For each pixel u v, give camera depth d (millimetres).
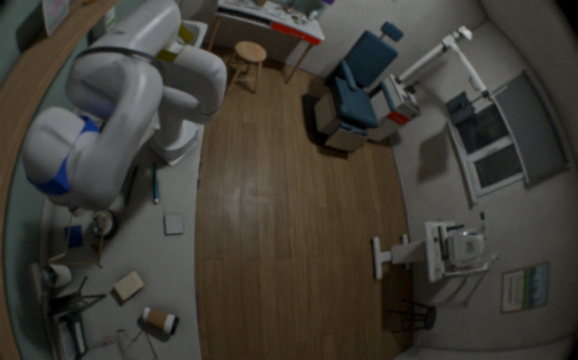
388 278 2071
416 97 2416
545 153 760
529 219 976
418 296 2135
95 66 123
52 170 99
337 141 1951
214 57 284
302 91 2353
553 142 641
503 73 1122
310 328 1530
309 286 1651
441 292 1846
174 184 641
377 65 1688
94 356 326
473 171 1669
